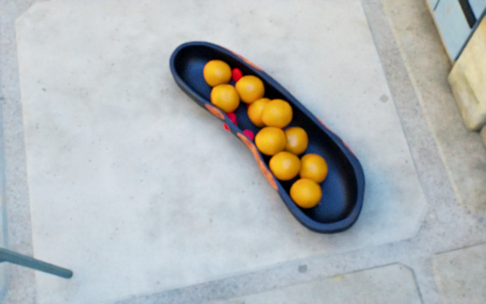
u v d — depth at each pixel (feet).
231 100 3.546
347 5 4.091
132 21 4.040
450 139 3.703
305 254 3.426
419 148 3.692
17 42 3.983
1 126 3.742
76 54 3.940
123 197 3.558
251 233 3.474
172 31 4.009
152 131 3.725
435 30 4.011
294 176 3.427
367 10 4.087
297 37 3.992
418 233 3.484
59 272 3.197
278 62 3.917
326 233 3.329
